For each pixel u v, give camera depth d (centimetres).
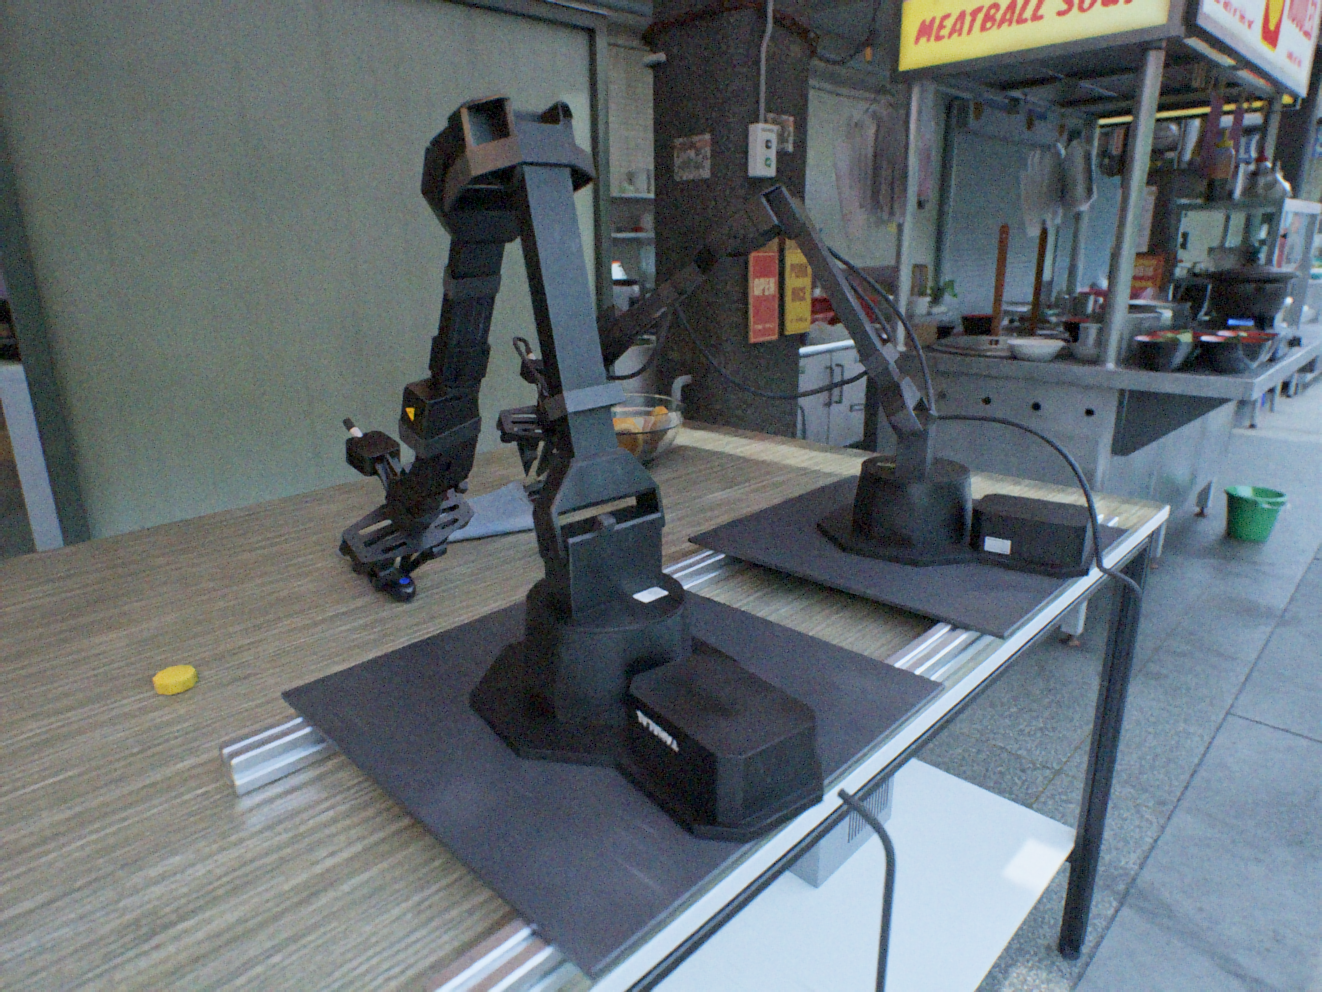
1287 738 199.5
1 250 109.3
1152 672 231.3
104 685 74.7
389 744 58.5
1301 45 285.9
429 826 50.0
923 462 91.1
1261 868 158.7
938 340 284.3
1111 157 536.4
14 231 109.9
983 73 261.3
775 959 113.9
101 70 114.9
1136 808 176.3
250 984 43.5
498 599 91.5
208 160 126.6
